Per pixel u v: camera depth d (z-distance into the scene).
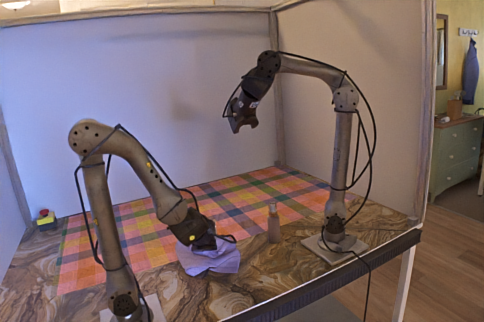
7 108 1.111
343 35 1.148
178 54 1.384
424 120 0.890
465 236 2.242
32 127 1.171
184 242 0.646
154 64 1.346
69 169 1.277
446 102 3.302
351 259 0.845
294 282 0.780
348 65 1.163
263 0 2.089
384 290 1.826
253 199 1.326
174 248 0.994
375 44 1.020
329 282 0.770
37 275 0.874
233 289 0.777
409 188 1.018
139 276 0.857
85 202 1.339
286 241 0.979
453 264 1.947
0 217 0.957
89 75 1.232
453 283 1.769
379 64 1.026
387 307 1.682
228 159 1.623
